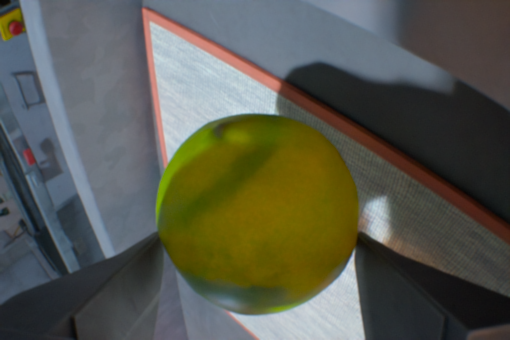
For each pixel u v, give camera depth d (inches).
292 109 8.06
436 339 3.10
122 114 11.83
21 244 100.16
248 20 7.72
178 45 9.56
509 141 5.30
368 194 7.86
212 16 8.37
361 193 7.98
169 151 13.15
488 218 6.09
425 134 6.36
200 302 21.41
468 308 3.07
